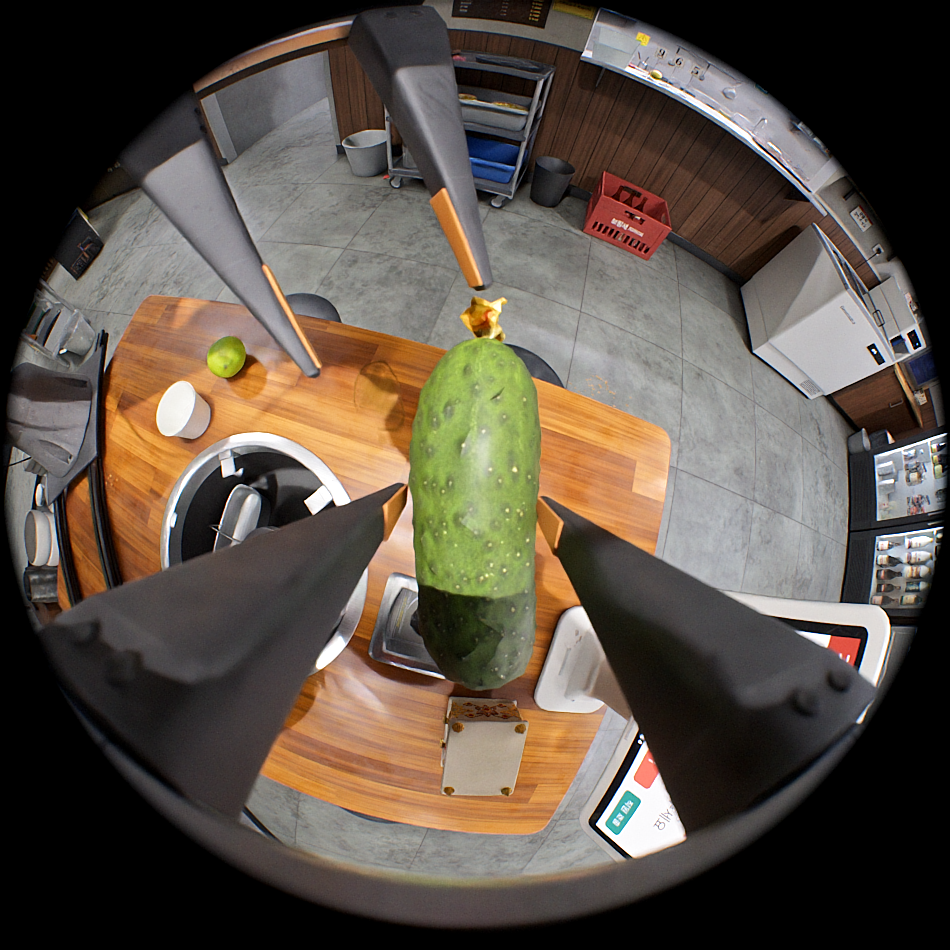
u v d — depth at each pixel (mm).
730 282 1673
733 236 1357
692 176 1128
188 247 1267
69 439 303
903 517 875
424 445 105
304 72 1297
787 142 1319
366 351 476
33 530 341
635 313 1446
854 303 737
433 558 105
